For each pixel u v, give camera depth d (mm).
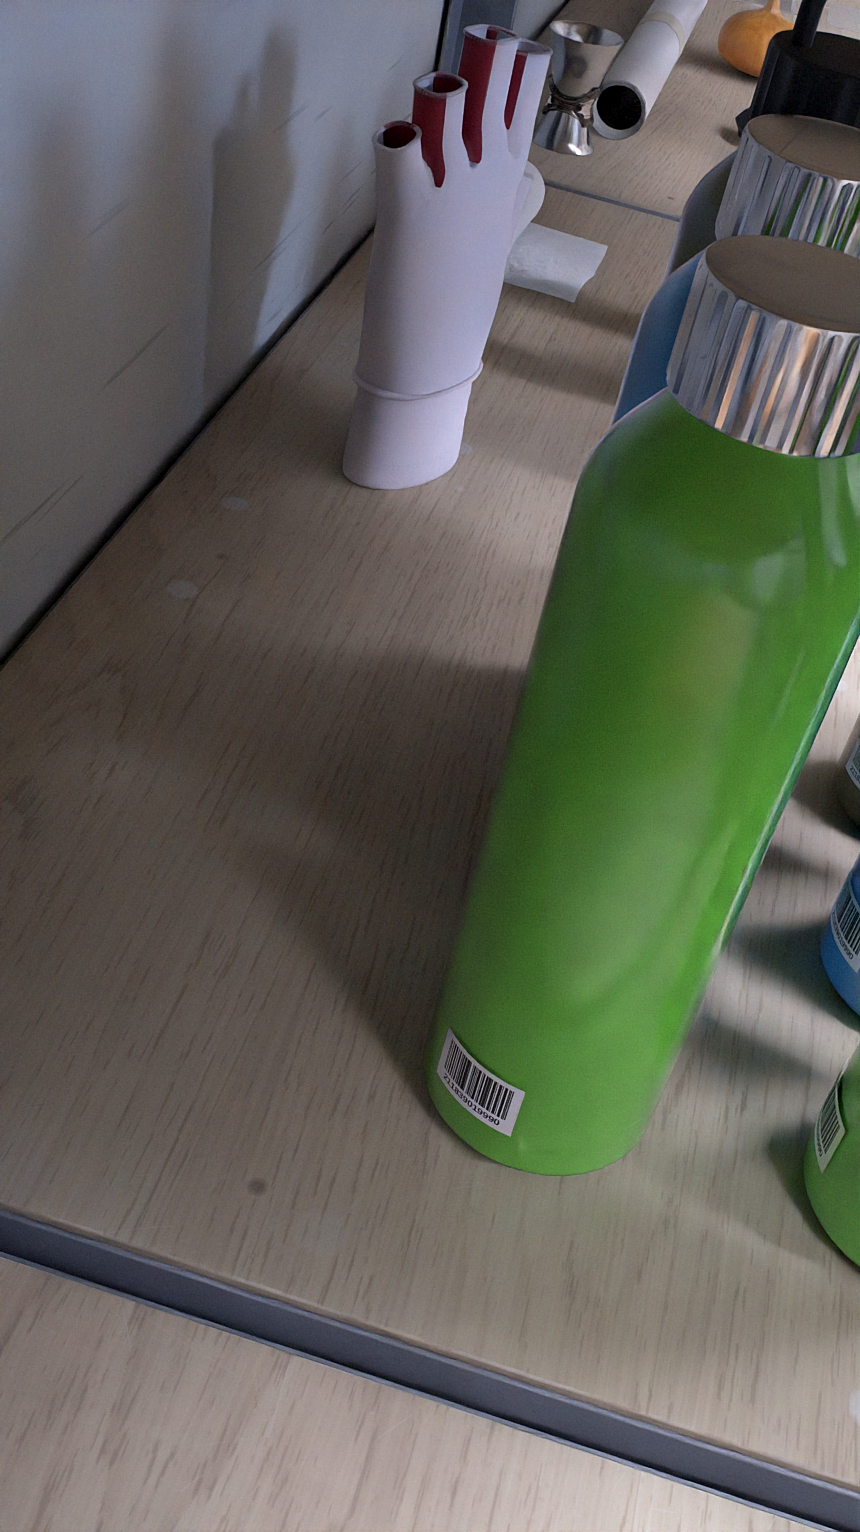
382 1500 385
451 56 1093
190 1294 428
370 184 998
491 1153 459
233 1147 455
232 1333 413
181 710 602
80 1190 435
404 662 653
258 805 569
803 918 577
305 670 636
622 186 1161
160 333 693
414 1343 421
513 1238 449
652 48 1304
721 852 383
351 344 874
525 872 401
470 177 679
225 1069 476
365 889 546
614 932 396
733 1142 490
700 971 418
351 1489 385
